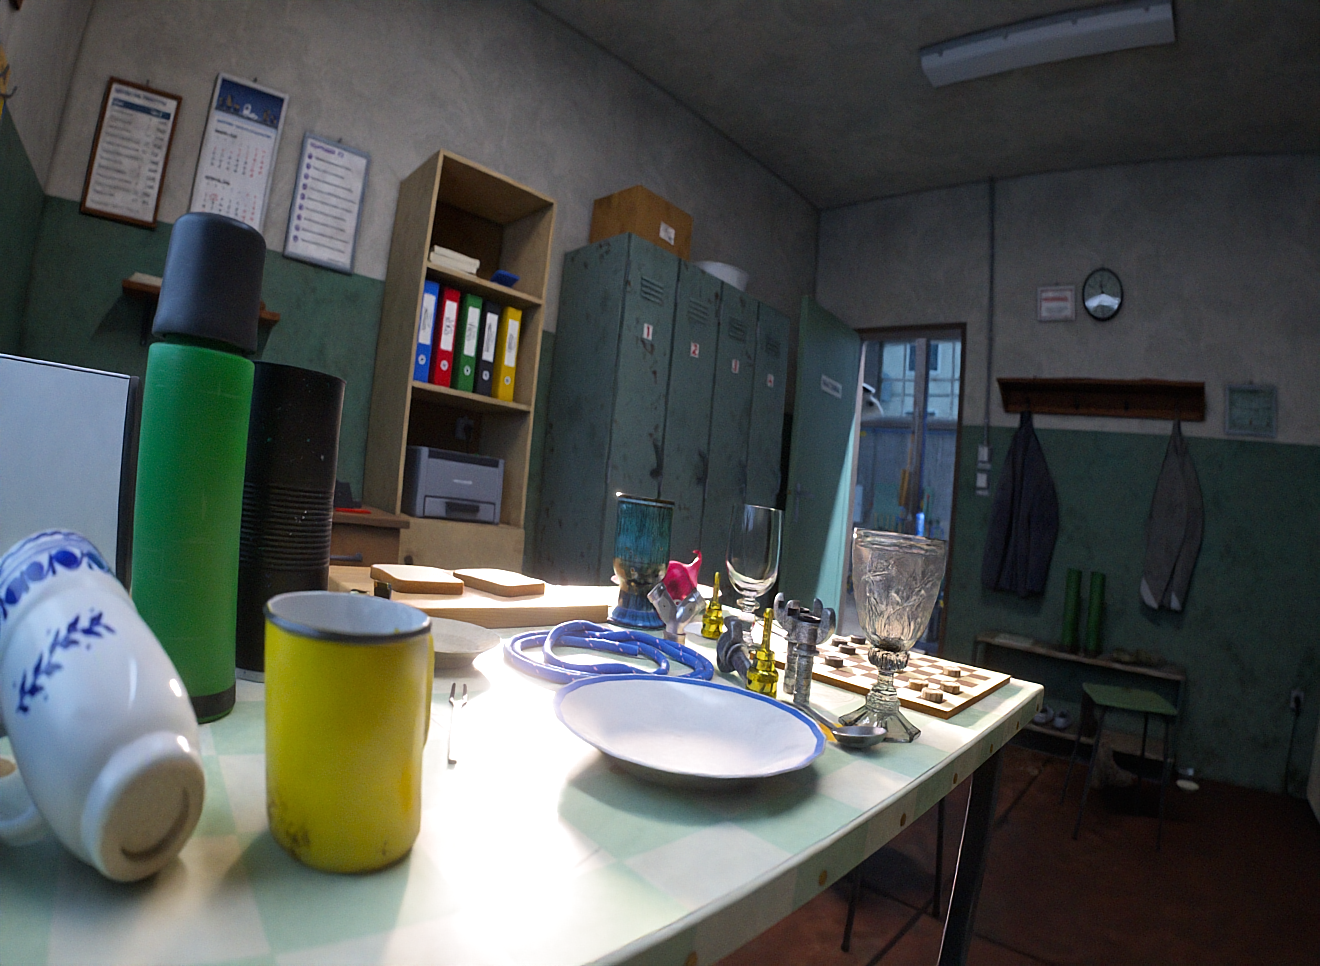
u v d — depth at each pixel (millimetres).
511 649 645
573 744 453
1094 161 3223
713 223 3925
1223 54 2039
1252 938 1284
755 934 305
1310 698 2225
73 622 187
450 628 654
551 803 358
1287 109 2112
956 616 3808
